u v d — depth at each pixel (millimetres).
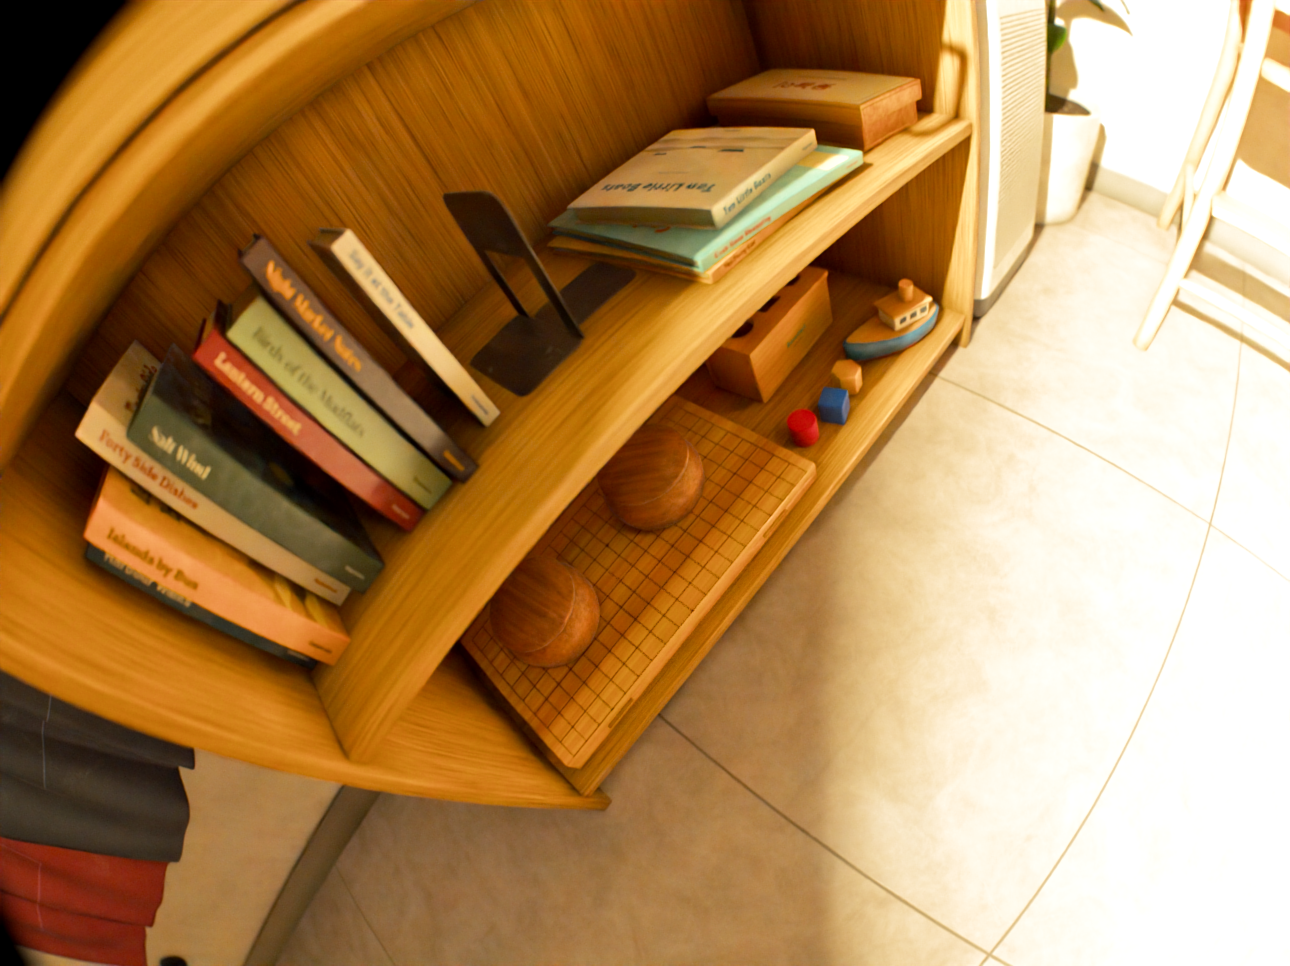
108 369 178
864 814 513
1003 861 454
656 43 392
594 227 393
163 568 160
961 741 522
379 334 385
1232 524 528
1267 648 450
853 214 368
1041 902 421
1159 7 391
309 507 254
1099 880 412
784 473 598
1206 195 416
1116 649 516
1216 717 443
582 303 375
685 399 723
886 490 672
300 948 533
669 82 439
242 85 67
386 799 634
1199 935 337
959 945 423
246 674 220
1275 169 490
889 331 648
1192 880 372
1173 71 498
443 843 588
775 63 486
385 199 316
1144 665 498
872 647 591
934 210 567
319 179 258
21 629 64
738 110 440
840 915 469
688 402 679
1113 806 444
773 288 349
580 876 541
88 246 51
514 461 315
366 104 246
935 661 567
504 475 312
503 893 544
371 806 631
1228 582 501
